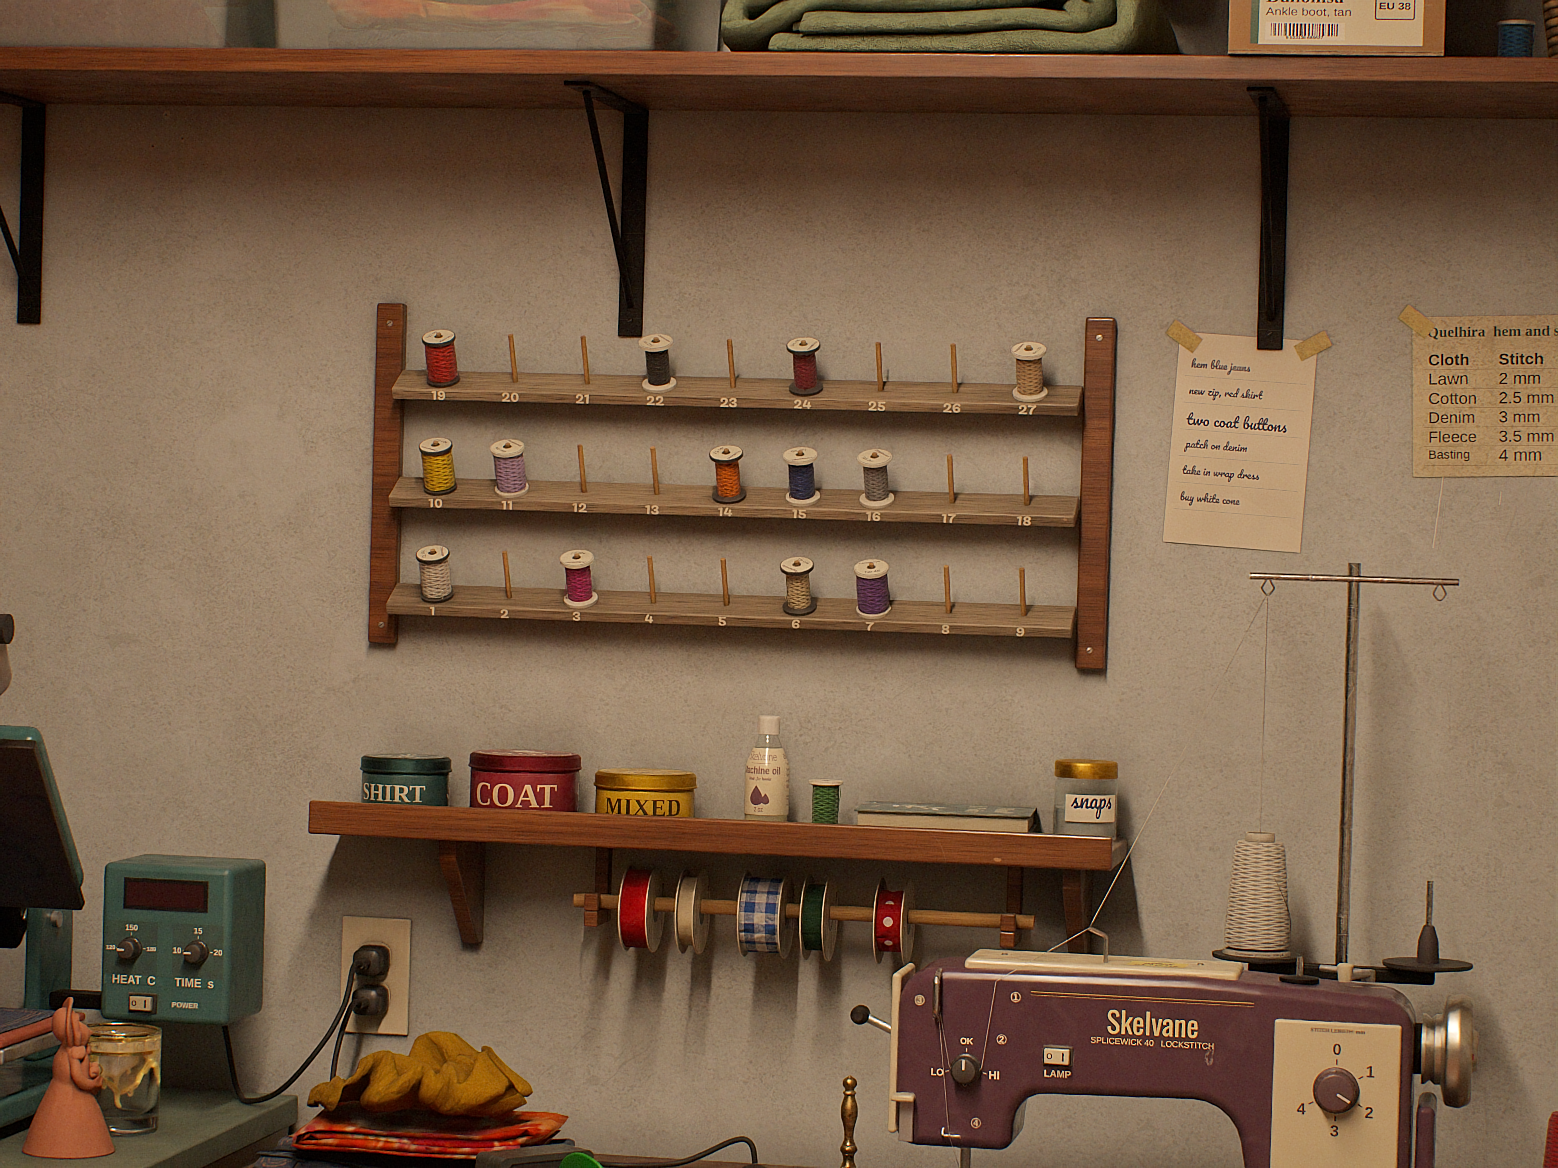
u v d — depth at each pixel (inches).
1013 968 131.22
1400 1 131.73
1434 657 143.58
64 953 149.55
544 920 150.10
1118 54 134.39
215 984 144.08
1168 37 138.94
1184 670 145.32
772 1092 148.51
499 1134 138.18
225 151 152.06
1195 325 145.06
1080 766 142.64
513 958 150.35
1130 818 145.78
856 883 147.78
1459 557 143.36
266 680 152.06
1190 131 144.98
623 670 149.36
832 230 147.58
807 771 148.07
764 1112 148.58
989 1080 131.03
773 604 146.99
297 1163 139.82
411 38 140.87
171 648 152.78
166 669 152.83
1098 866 140.38
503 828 144.54
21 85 146.46
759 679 148.37
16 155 153.69
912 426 147.12
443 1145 138.57
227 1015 144.16
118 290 152.97
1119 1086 130.22
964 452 146.76
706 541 148.68
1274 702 144.71
